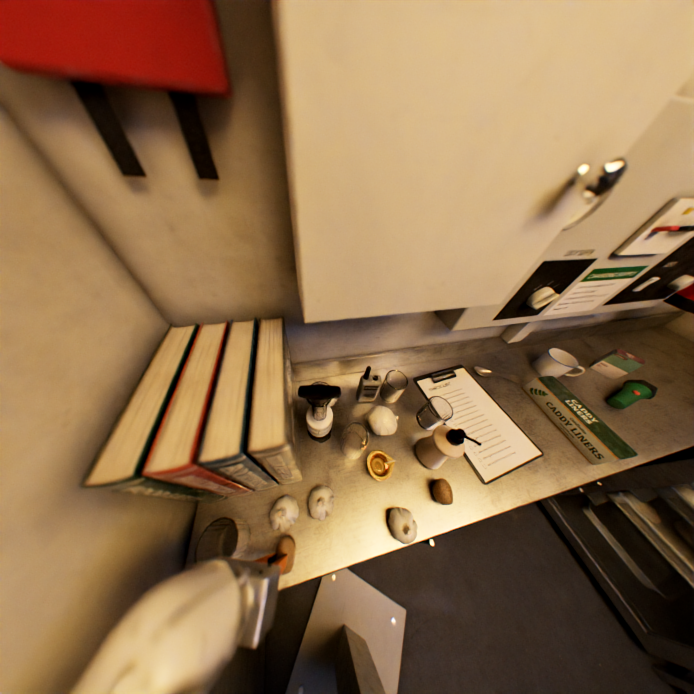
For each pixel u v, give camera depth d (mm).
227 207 287
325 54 123
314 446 517
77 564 211
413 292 285
